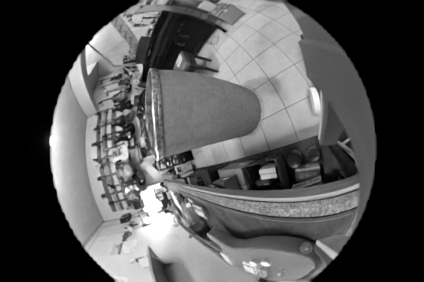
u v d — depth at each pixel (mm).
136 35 702
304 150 620
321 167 497
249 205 204
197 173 1402
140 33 715
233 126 675
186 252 540
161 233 865
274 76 650
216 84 523
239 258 173
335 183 71
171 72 384
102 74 1257
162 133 382
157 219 1277
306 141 593
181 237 776
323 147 470
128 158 1682
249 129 871
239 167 954
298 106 582
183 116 415
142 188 1861
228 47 858
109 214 1109
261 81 764
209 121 518
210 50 1082
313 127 522
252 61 740
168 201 1477
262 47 582
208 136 589
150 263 246
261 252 114
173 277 234
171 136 425
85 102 752
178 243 674
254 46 635
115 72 1680
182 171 2207
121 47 953
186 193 573
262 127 908
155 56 840
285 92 631
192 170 2434
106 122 1492
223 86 557
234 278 220
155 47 773
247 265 142
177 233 858
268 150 911
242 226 233
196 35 888
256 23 425
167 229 959
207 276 267
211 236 251
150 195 1640
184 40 927
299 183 577
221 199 290
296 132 656
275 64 587
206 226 440
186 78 411
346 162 99
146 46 695
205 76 518
